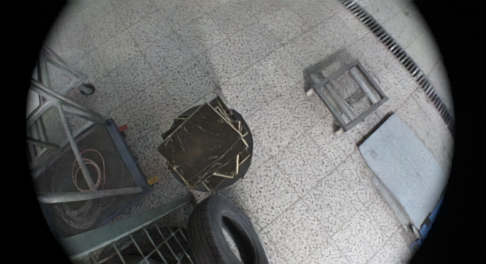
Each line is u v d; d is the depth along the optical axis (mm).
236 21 1427
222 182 598
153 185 1083
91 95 1266
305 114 1247
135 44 1371
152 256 698
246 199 1113
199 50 1358
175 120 606
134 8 1463
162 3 1474
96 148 987
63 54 1357
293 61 1345
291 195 1121
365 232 1066
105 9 1468
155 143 1188
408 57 1389
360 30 1434
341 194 1124
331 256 1034
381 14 1492
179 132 582
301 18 1446
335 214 1095
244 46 1370
